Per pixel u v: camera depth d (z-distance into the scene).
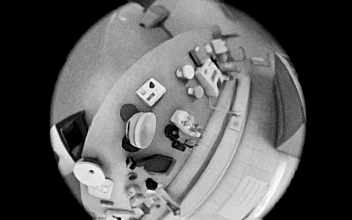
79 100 0.504
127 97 0.252
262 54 0.460
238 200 0.234
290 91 0.107
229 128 0.466
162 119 0.371
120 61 0.746
